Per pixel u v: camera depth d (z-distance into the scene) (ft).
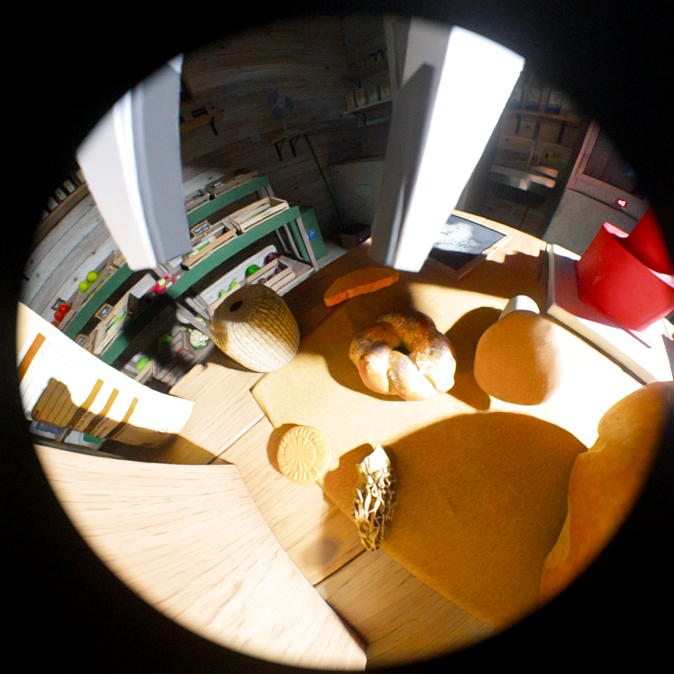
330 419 0.456
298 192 5.045
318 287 0.783
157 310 2.583
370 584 0.213
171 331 4.637
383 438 0.405
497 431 0.348
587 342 0.385
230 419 0.499
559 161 1.728
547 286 0.557
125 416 0.310
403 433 0.402
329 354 0.572
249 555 0.205
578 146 0.997
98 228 1.867
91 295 1.907
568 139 1.286
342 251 6.048
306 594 0.190
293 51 1.755
